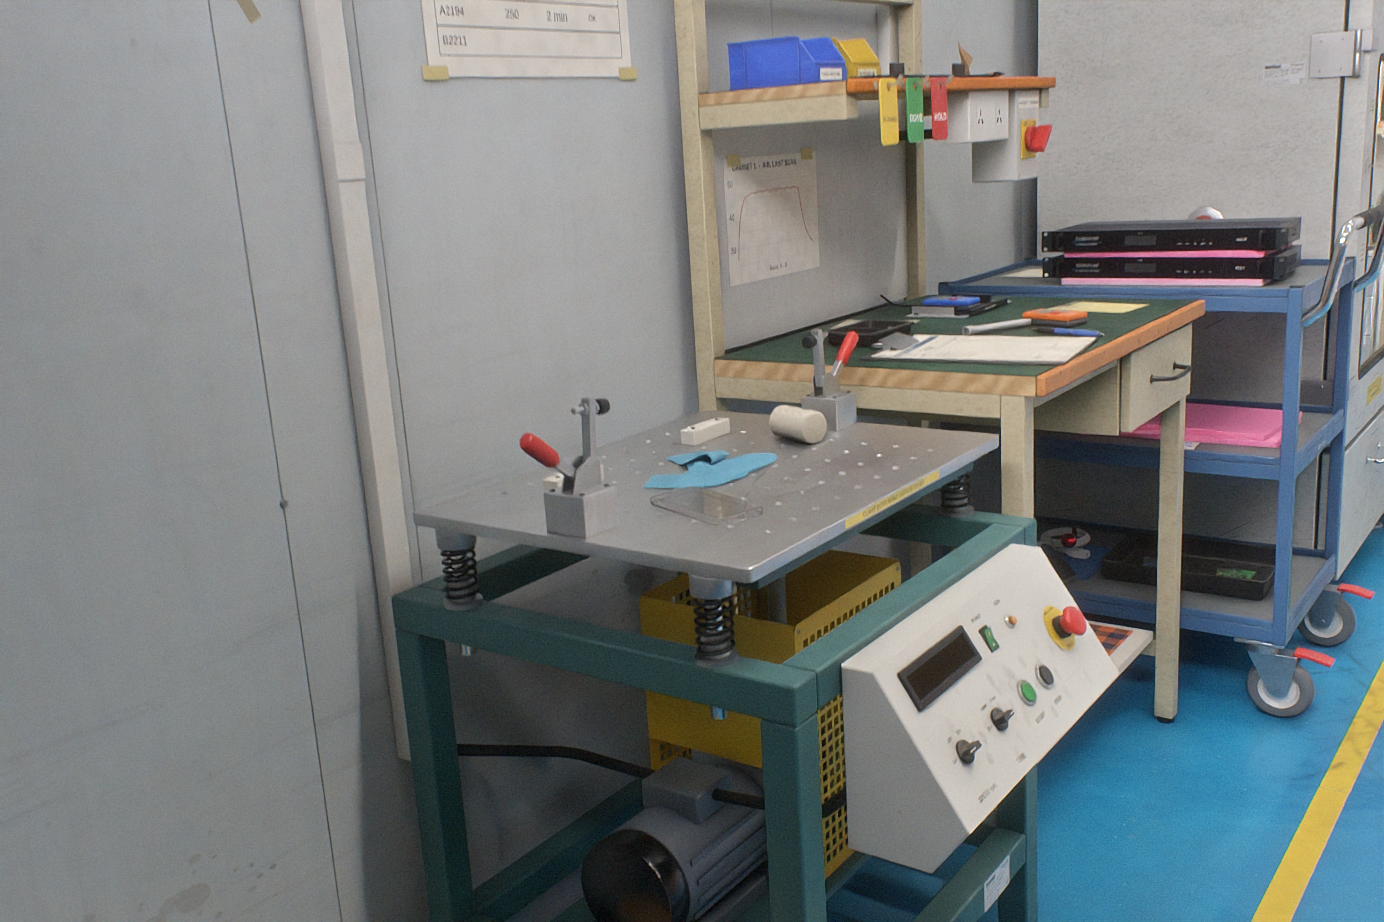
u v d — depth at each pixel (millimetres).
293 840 1625
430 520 1575
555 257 1913
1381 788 2333
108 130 1351
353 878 1710
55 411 1332
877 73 2148
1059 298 2563
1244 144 2910
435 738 1674
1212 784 2379
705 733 1763
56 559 1347
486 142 1781
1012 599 1594
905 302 2654
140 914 1464
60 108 1309
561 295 1931
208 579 1493
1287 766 2427
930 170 2867
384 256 1657
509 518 1539
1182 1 2918
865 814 1395
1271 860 2133
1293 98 2832
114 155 1358
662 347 2142
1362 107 2765
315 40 1520
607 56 1962
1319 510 3000
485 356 1816
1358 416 3040
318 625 1625
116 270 1371
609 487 1463
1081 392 2192
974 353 1997
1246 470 2514
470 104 1751
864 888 2122
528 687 1952
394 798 1755
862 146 2520
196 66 1424
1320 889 2048
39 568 1334
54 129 1306
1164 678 2600
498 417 1848
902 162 2659
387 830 1750
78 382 1349
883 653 1392
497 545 1870
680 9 2021
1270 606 2663
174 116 1408
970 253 3075
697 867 1612
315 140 1556
